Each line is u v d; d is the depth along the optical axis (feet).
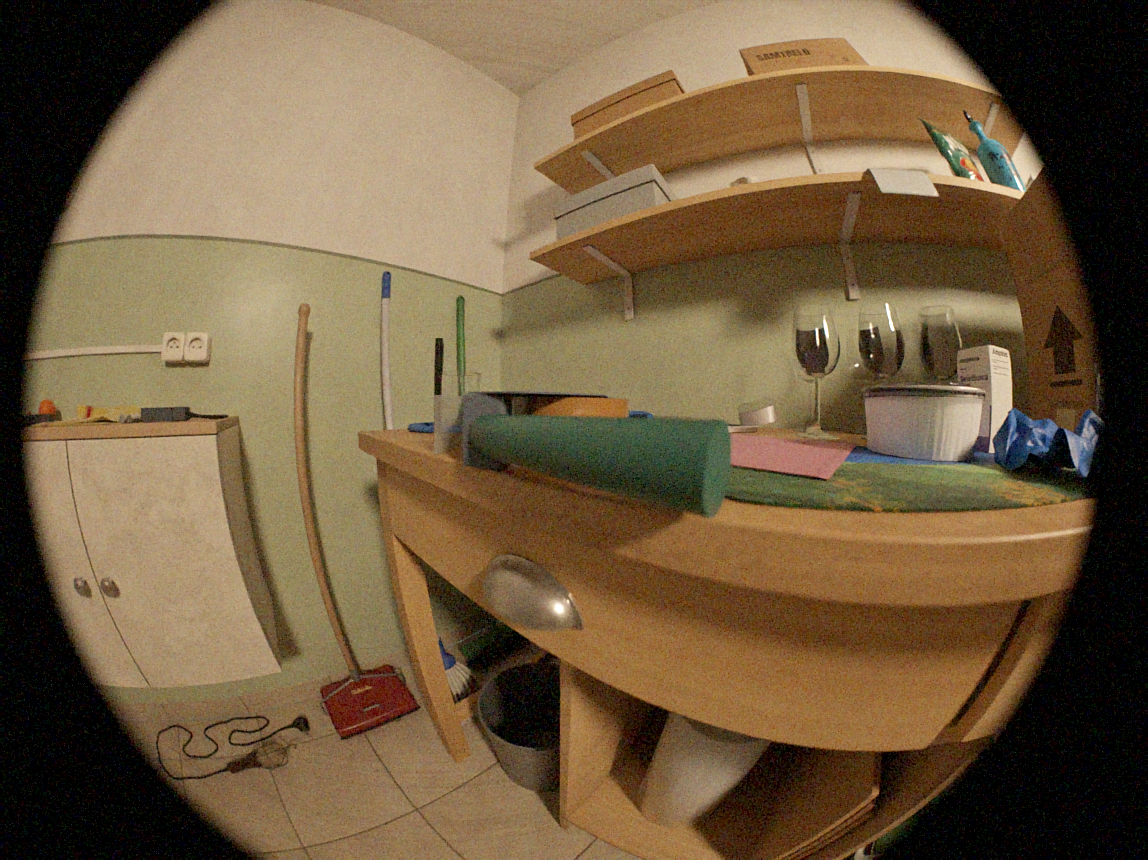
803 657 0.307
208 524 0.886
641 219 1.669
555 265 2.416
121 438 0.474
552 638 0.659
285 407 1.924
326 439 2.214
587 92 2.693
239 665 0.802
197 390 1.302
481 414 0.662
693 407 2.252
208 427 0.932
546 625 0.581
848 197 0.949
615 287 2.657
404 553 1.431
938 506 0.221
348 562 2.299
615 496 0.472
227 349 1.490
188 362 1.219
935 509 0.219
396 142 2.309
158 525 0.621
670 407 2.375
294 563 1.894
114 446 0.424
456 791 1.171
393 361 2.692
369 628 2.359
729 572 0.342
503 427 0.530
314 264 1.988
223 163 1.011
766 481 0.490
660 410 2.431
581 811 0.937
